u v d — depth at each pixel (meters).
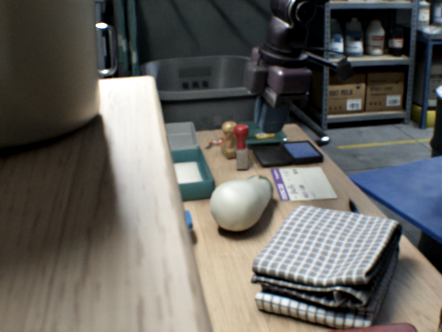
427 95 3.951
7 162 0.161
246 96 1.405
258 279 0.620
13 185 0.144
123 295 0.096
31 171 0.153
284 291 0.611
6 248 0.112
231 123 1.086
